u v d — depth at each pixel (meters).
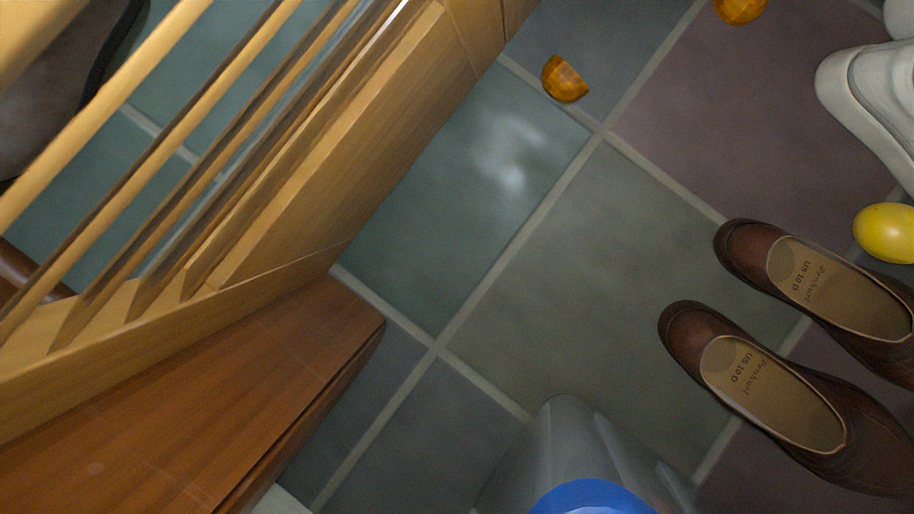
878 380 0.438
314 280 0.415
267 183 0.230
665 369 0.439
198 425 0.224
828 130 0.457
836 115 0.450
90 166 0.455
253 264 0.255
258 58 0.464
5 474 0.164
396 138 0.334
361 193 0.351
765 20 0.467
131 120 0.459
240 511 0.221
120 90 0.111
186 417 0.224
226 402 0.245
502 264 0.447
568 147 0.456
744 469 0.432
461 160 0.455
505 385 0.438
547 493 0.263
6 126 0.410
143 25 0.467
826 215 0.451
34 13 0.086
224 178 0.454
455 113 0.459
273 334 0.315
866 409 0.400
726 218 0.450
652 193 0.453
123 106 0.460
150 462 0.198
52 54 0.416
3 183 0.441
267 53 0.464
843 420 0.364
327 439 0.434
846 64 0.421
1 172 0.427
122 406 0.210
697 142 0.457
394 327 0.442
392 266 0.447
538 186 0.453
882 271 0.446
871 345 0.391
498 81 0.462
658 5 0.468
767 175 0.454
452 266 0.447
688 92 0.461
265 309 0.333
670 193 0.453
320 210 0.292
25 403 0.162
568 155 0.456
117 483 0.184
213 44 0.465
